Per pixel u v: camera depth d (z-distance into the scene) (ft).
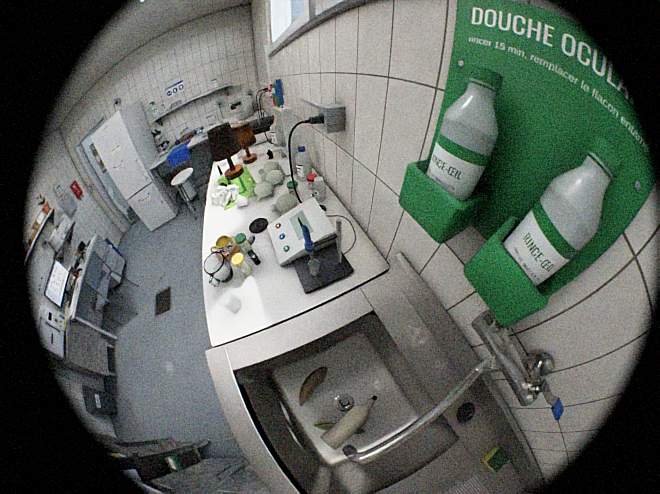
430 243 1.193
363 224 2.108
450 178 0.576
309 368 1.972
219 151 2.334
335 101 1.517
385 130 1.135
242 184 2.762
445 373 1.149
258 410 1.065
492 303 0.503
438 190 0.606
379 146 1.278
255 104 6.709
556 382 0.286
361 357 2.079
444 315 1.196
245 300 1.578
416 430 0.506
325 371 1.875
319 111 1.487
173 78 3.360
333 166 2.244
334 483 0.665
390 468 0.724
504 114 0.407
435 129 0.760
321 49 1.221
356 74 1.063
